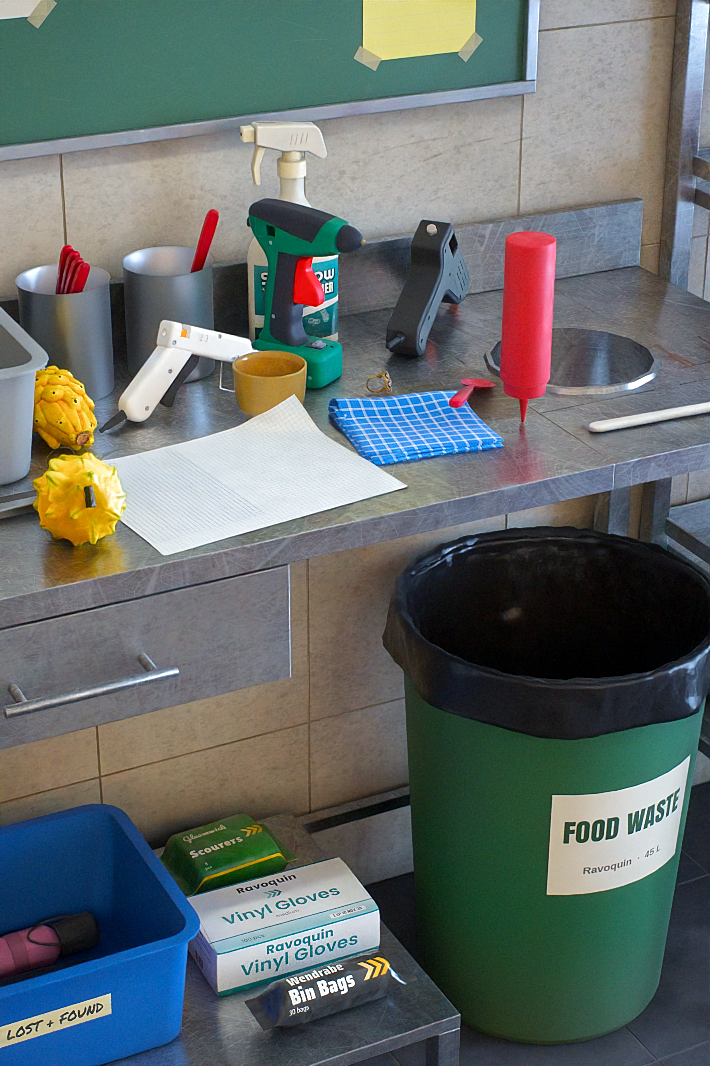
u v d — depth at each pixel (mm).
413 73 2369
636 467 2084
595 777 2363
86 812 2433
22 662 1844
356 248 2171
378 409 2167
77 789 2583
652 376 2279
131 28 2188
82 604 1844
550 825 2396
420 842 2555
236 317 2391
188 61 2234
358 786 2799
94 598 1847
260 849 2536
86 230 2277
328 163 2384
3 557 1876
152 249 2287
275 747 2703
